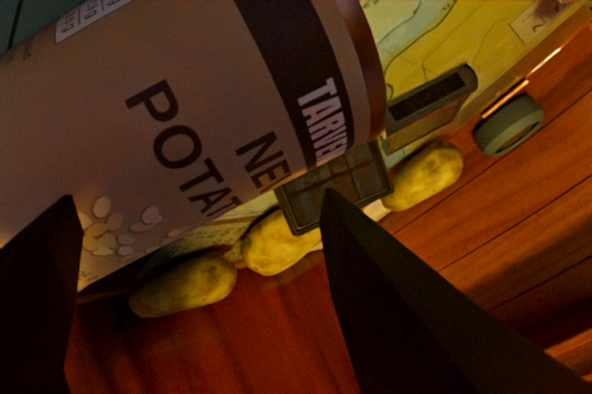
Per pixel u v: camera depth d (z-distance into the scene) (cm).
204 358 41.7
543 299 49.9
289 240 35.5
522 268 51.9
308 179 23.6
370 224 6.9
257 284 52.7
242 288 50.7
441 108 29.4
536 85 43.3
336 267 7.4
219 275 36.4
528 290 51.7
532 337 49.1
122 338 37.4
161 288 34.0
